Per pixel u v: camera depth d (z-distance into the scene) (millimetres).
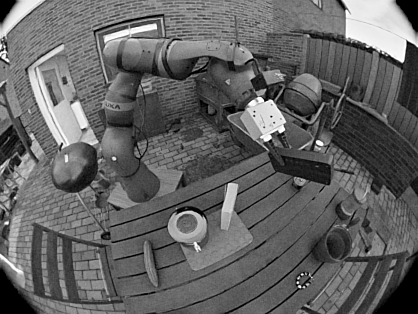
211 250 429
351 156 1573
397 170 687
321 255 272
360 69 1092
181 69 365
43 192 1333
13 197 916
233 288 307
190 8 1667
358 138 1387
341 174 1374
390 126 812
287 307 201
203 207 585
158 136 2423
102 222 1146
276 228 467
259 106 341
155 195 781
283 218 496
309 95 1123
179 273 361
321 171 244
